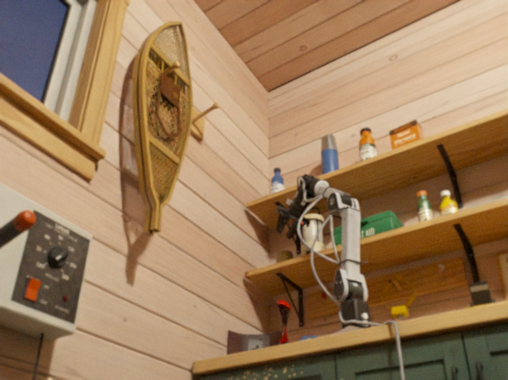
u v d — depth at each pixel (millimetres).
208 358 1724
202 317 1754
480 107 2010
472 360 1186
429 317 1266
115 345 1388
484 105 2004
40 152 1335
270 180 2506
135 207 1602
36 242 1129
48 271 1136
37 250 1125
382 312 1887
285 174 2463
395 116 2228
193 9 2284
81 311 1317
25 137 1296
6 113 1258
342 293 1493
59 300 1141
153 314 1552
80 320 1307
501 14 2140
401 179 2002
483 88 2038
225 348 1824
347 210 1605
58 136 1385
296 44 2515
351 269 1538
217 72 2325
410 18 2380
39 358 1179
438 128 2079
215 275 1889
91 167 1462
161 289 1608
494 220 1638
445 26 2281
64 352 1241
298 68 2645
